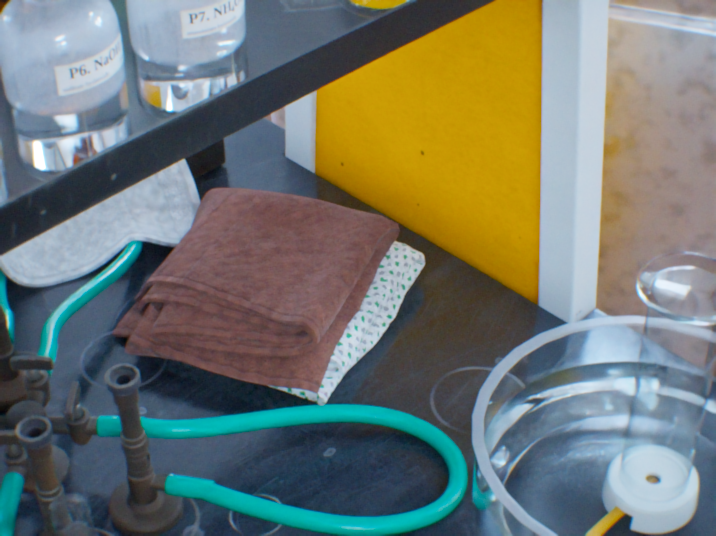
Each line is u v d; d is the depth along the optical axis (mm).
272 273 1158
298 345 1105
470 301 1225
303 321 1093
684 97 1552
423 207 1293
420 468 1064
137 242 1263
